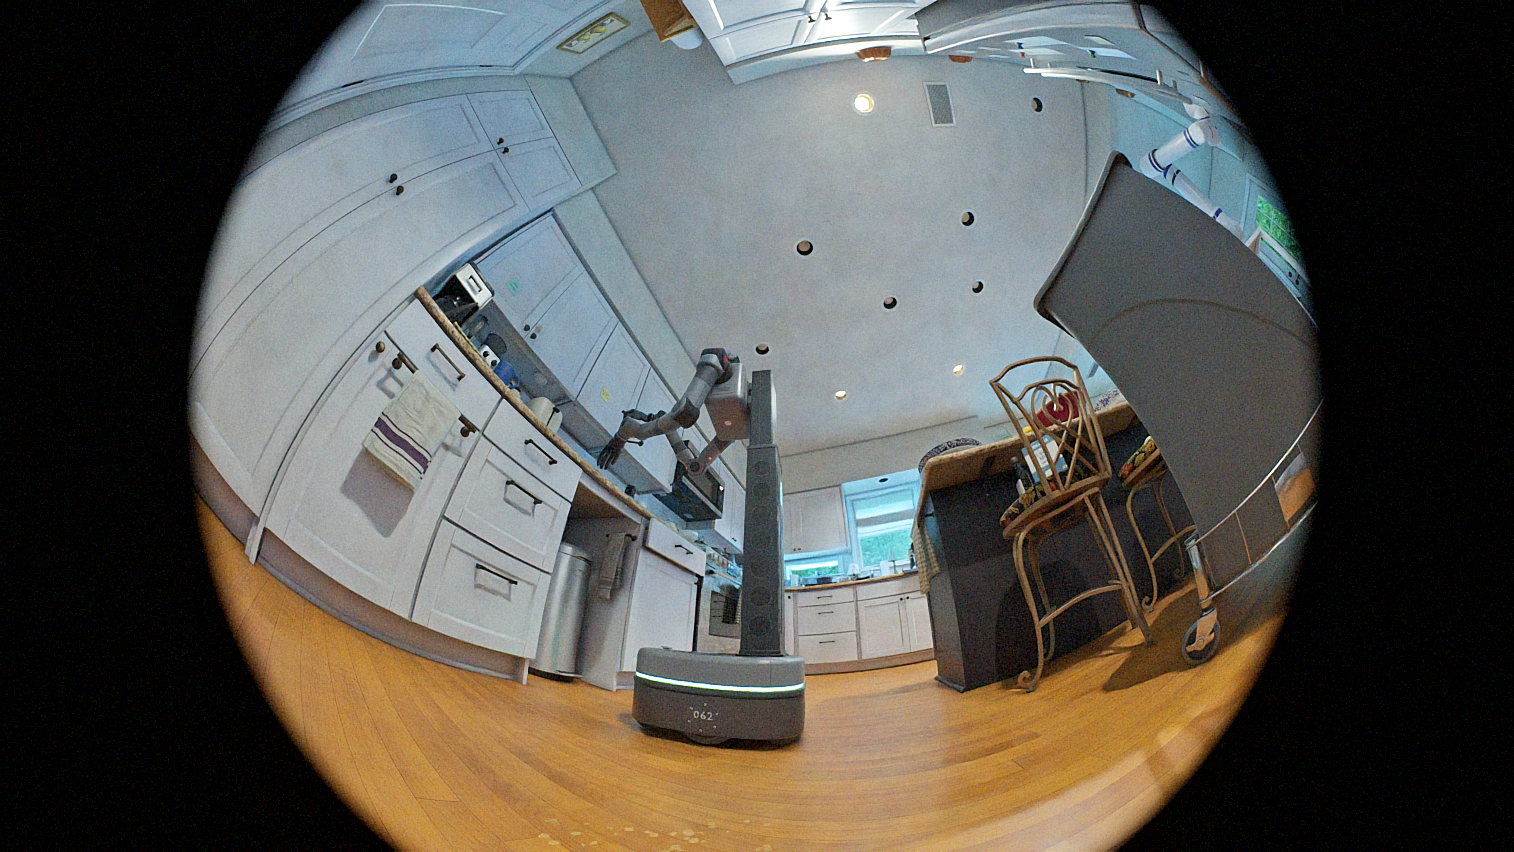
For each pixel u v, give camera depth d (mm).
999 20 221
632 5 638
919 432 3877
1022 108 1103
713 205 2042
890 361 3102
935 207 1917
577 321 1706
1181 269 175
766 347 3099
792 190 1948
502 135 809
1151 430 283
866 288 2520
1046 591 793
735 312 2749
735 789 273
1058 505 693
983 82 1061
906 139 1562
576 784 192
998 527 1052
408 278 536
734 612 2242
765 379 1424
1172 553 491
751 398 1361
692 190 1949
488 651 599
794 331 2886
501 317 1189
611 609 1224
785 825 166
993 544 1019
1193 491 168
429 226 583
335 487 283
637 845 98
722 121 1569
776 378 3325
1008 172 1550
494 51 456
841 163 1768
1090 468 627
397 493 462
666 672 610
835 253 2306
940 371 3165
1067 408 1025
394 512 439
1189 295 169
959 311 2594
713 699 557
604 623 1183
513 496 849
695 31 570
